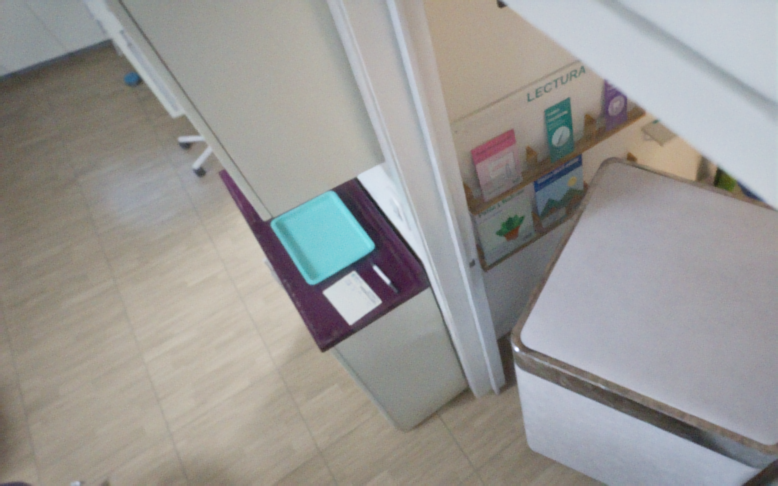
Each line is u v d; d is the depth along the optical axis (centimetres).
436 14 117.0
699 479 156.7
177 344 244.5
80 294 259.4
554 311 144.1
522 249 209.7
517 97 149.2
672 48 30.9
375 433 222.1
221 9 79.2
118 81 352.6
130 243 277.0
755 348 138.3
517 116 154.4
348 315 154.2
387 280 160.1
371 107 100.8
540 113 160.2
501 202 176.2
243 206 177.4
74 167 307.8
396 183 120.7
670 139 202.7
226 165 95.8
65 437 220.4
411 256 157.9
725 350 137.9
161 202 293.0
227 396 230.7
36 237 278.9
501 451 218.3
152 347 243.6
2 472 212.4
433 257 142.0
